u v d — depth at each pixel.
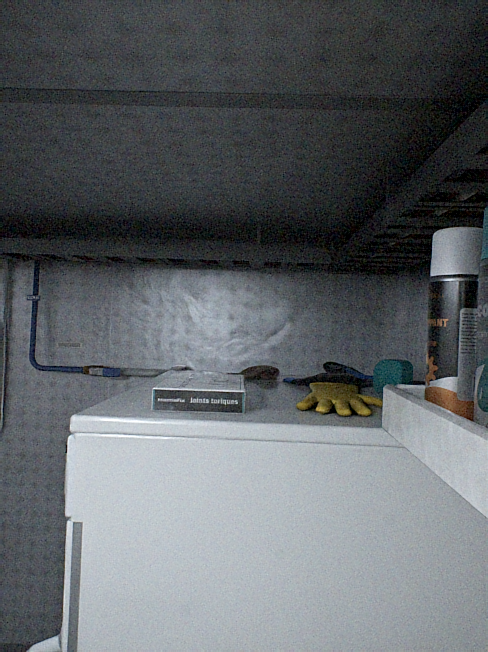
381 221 0.708
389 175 0.637
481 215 0.621
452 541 0.561
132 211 0.982
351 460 0.565
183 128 0.554
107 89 0.469
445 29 0.359
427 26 0.356
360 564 0.565
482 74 0.419
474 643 0.560
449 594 0.561
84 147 0.628
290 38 0.375
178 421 0.574
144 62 0.418
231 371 1.281
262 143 0.591
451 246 0.459
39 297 1.254
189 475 0.572
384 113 0.498
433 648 0.562
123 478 0.575
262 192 0.806
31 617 1.303
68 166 0.709
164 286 1.288
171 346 1.287
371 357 1.267
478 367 0.406
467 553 0.560
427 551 0.562
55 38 0.388
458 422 0.336
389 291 1.265
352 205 0.870
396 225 0.709
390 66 0.410
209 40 0.382
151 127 0.555
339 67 0.414
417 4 0.332
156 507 0.574
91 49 0.401
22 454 1.303
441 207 0.567
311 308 1.273
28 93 0.480
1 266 1.304
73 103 0.497
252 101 0.477
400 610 0.563
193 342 1.285
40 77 0.451
